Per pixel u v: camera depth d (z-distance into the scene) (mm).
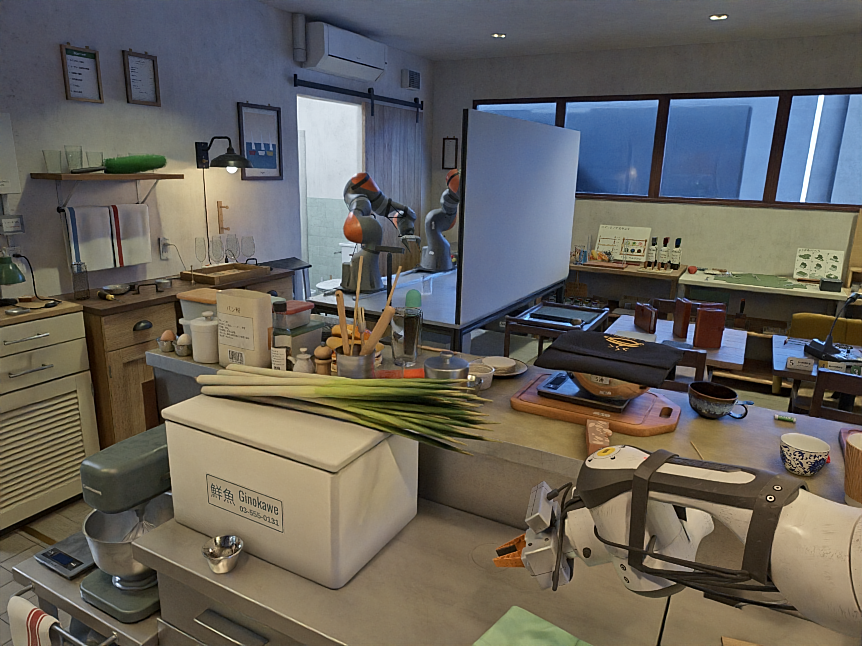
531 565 824
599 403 1342
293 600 1053
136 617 1317
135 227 3124
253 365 1569
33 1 2617
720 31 4192
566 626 1008
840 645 982
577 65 5061
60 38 2736
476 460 1297
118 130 3040
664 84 4776
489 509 1308
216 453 1152
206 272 3456
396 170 5270
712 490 603
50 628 1334
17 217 2650
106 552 1303
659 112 4863
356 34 4284
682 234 4946
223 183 3675
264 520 1125
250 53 3715
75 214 2847
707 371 3500
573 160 4232
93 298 2830
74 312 2608
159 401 1798
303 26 4000
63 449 2649
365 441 1092
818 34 4209
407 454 1233
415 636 979
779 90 4446
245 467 1120
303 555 1094
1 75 2551
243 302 1537
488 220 3150
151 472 1334
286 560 1120
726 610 1054
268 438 1094
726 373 4466
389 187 5211
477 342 4618
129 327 2774
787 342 3043
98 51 2876
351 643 961
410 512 1284
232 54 3596
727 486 596
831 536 523
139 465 1311
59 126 2787
